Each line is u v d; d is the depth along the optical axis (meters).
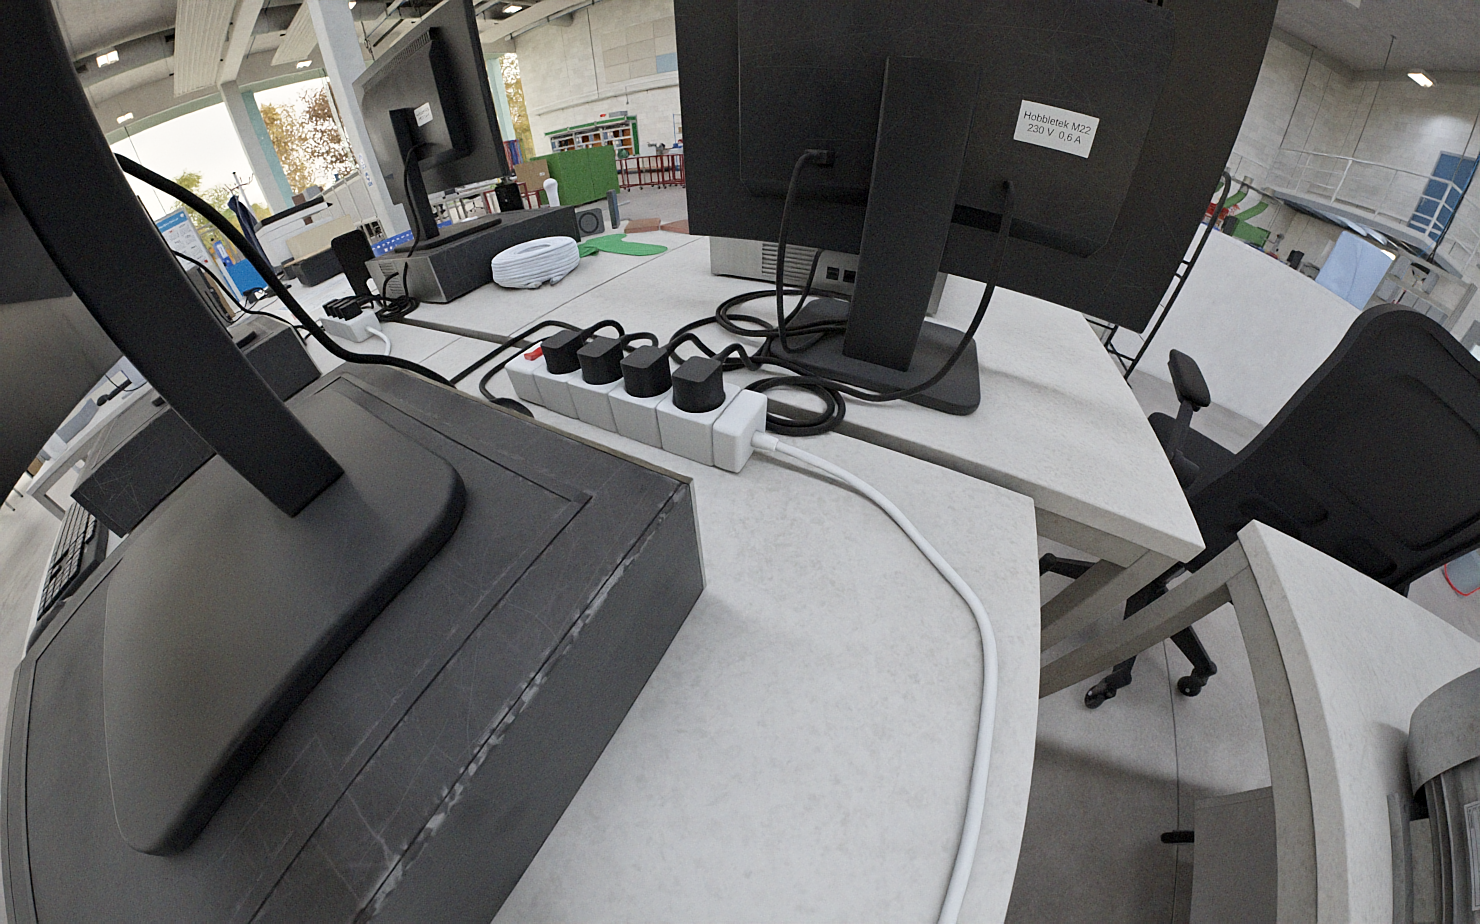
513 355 0.412
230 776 0.057
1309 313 0.973
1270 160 3.627
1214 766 0.503
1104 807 0.534
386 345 0.486
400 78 0.412
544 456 0.157
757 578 0.218
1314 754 0.088
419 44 0.370
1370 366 0.151
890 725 0.158
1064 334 0.457
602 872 0.119
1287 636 0.146
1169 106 0.138
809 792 0.141
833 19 0.200
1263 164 3.797
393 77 0.417
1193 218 0.175
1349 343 0.168
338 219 1.410
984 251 0.293
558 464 0.153
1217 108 0.116
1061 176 0.204
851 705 0.167
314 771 0.069
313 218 6.964
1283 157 3.346
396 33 6.996
